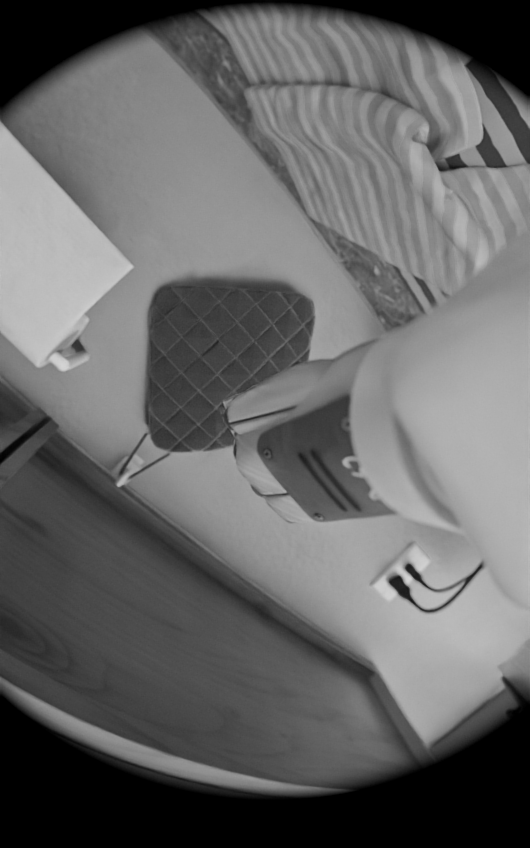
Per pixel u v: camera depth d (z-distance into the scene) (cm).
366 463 6.4
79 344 39.0
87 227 26.9
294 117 26.5
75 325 29.6
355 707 48.5
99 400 41.0
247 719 29.7
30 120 31.8
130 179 36.4
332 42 19.2
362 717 47.2
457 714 83.6
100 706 17.6
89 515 36.3
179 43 31.0
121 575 33.0
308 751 31.6
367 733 43.8
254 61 26.2
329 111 23.0
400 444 5.6
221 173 38.7
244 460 10.9
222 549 50.1
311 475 8.9
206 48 29.1
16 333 27.4
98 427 41.7
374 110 19.9
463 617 70.1
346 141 24.7
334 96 22.0
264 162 39.0
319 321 45.9
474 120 16.5
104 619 26.8
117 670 23.6
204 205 39.1
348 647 62.3
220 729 26.2
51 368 38.8
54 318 27.8
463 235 21.3
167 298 39.2
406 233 29.8
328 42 19.4
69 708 15.8
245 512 49.6
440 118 18.3
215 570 47.8
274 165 38.4
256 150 38.4
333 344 47.2
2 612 19.7
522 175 17.5
